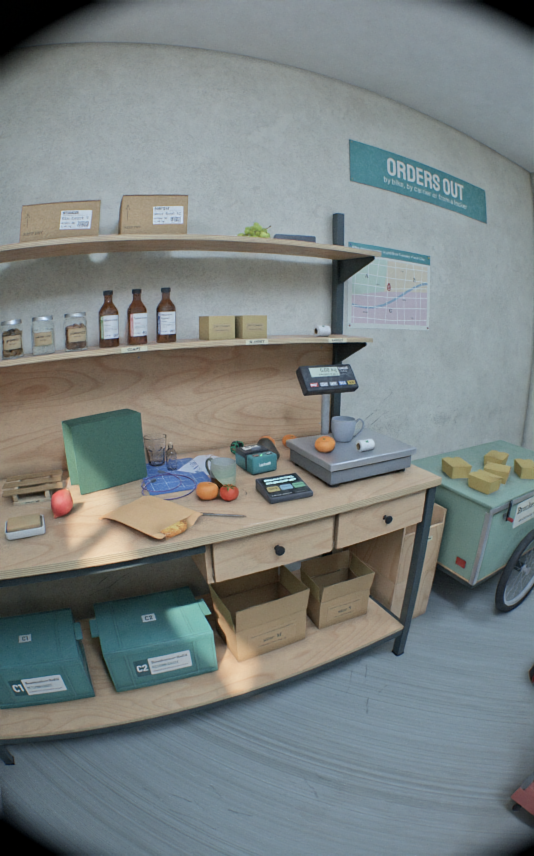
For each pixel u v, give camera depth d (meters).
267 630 1.504
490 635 1.801
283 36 1.174
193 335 1.643
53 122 1.097
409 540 1.783
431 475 1.502
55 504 1.101
